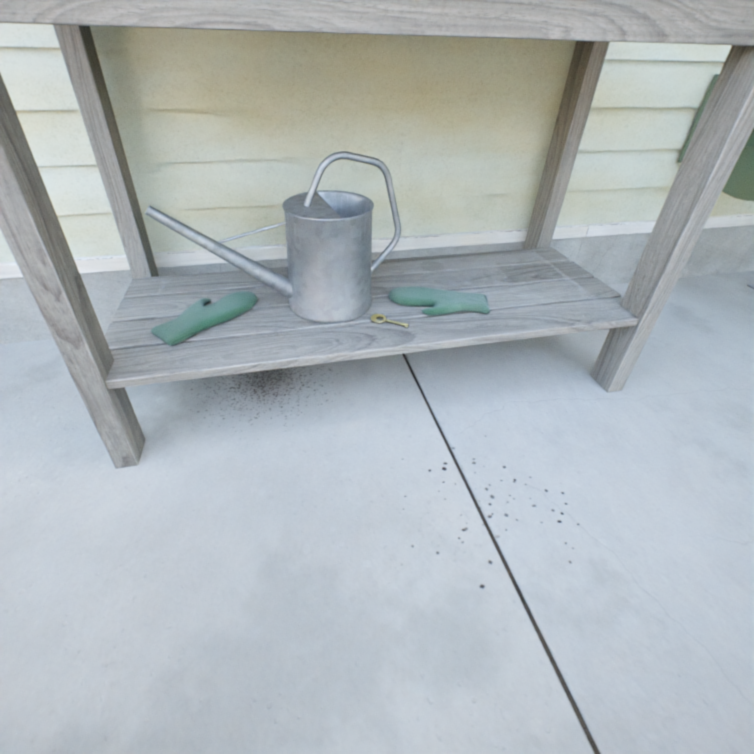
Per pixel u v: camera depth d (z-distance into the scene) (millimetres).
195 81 936
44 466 835
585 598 656
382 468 849
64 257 629
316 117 1032
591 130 1202
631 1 580
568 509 782
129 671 568
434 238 1263
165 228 1097
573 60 1047
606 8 578
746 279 1594
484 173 1204
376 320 894
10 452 862
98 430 770
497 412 985
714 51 1149
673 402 1026
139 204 1047
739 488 827
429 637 608
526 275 1098
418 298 948
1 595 642
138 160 993
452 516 765
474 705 546
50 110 913
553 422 963
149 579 665
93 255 1090
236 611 631
